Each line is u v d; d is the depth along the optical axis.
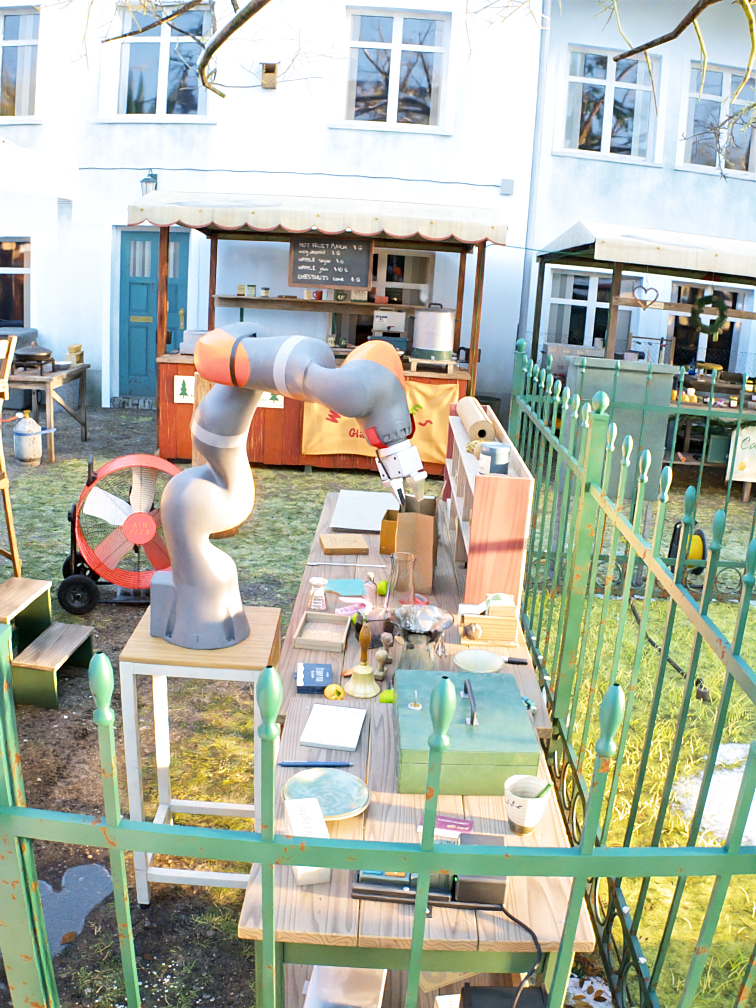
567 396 3.369
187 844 0.996
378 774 1.528
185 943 2.228
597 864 1.009
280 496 6.629
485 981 1.546
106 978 2.057
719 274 9.310
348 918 1.163
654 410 4.704
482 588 2.394
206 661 2.138
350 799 1.427
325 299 9.437
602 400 2.786
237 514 2.201
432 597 2.531
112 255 9.326
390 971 1.560
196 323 9.488
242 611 2.290
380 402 1.721
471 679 1.711
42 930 1.100
